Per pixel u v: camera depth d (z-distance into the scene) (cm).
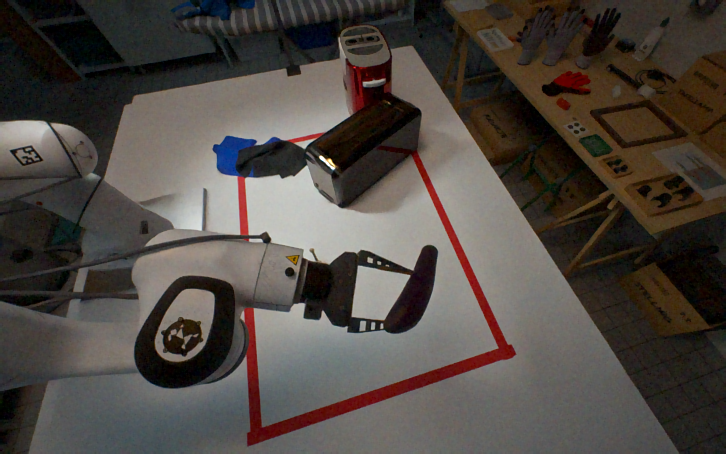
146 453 56.4
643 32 141.7
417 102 109.6
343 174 73.3
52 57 254.5
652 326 147.1
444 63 273.6
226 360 29.5
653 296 142.5
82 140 51.2
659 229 92.8
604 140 113.8
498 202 84.9
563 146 176.9
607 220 115.2
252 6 147.3
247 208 86.2
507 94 217.3
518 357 63.5
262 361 64.4
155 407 60.4
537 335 65.7
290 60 117.1
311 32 278.3
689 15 124.0
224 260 32.1
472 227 80.7
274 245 36.2
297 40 281.3
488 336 65.9
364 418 58.4
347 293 38.5
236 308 31.3
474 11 167.9
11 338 27.8
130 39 246.6
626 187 100.2
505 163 207.0
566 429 56.6
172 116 109.1
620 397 59.1
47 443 57.7
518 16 166.5
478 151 95.6
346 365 63.5
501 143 190.2
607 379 60.8
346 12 144.7
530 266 74.3
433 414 58.5
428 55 281.4
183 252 31.1
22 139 45.4
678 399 131.2
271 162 92.8
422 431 57.1
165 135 103.8
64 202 57.7
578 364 62.4
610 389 59.9
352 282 39.3
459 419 57.9
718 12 115.6
